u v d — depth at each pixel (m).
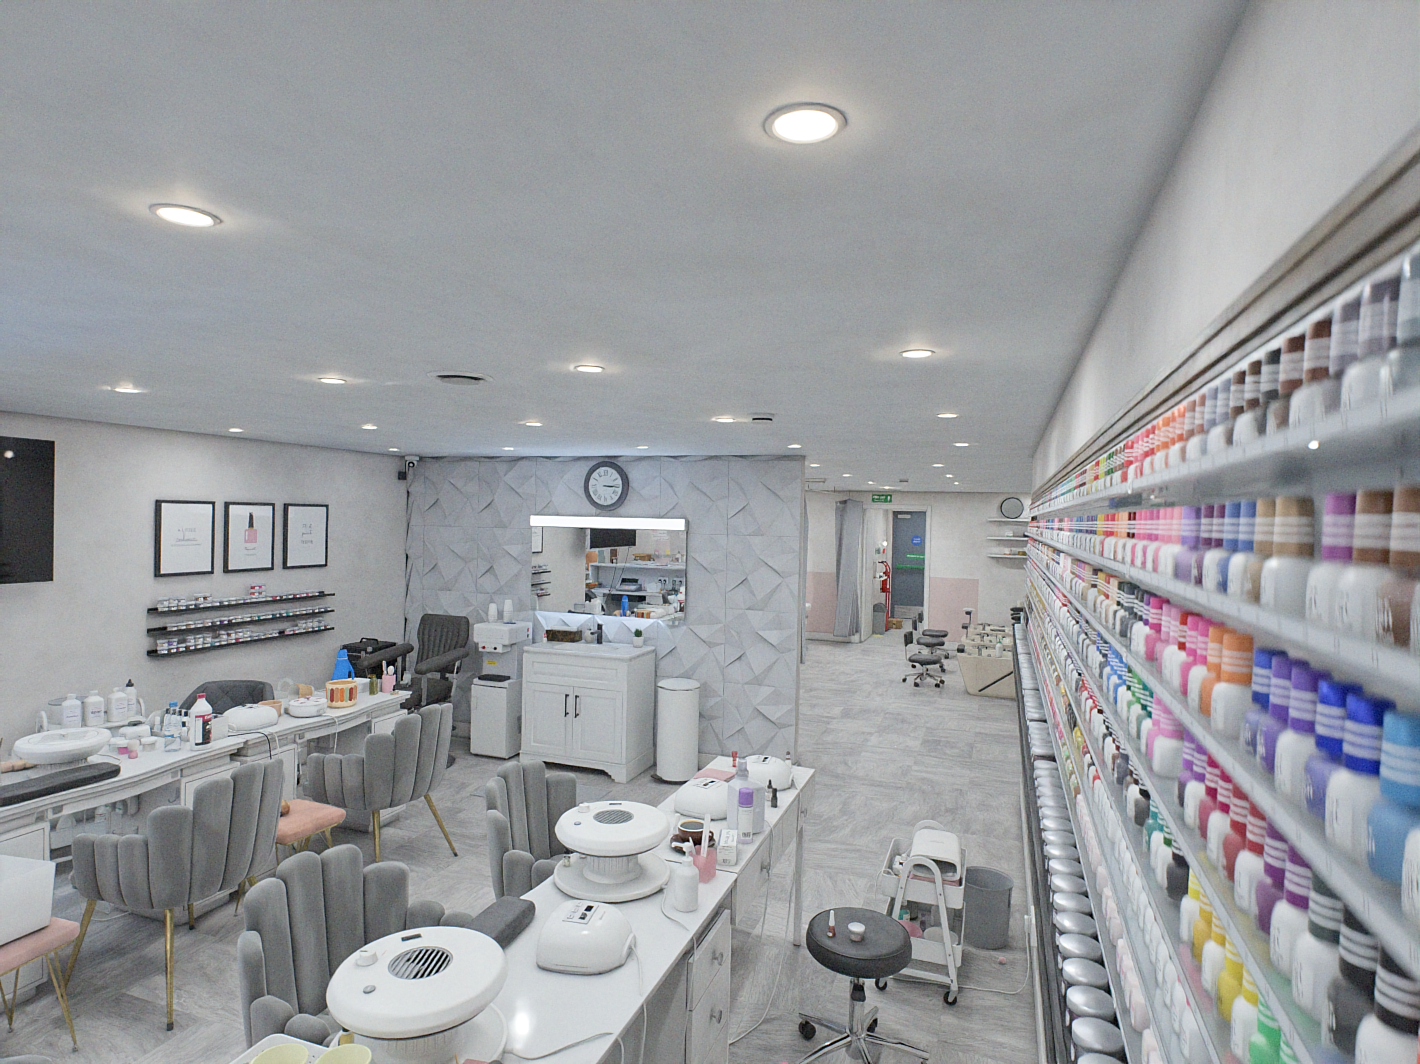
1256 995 0.494
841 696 8.516
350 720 4.407
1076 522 1.699
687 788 2.998
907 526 15.306
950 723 7.476
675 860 2.570
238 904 3.663
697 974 2.206
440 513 6.722
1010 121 0.908
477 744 6.121
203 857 2.954
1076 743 1.501
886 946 2.616
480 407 3.499
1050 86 0.834
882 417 3.526
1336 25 0.507
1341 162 0.493
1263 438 0.436
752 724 5.804
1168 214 1.024
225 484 5.221
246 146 1.015
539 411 3.590
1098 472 1.351
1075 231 1.243
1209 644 0.603
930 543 11.859
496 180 1.102
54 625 4.296
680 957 2.058
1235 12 0.708
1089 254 1.347
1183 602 0.843
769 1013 3.033
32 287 1.707
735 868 2.521
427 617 6.245
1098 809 1.191
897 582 15.376
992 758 6.392
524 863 2.799
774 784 3.238
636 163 1.039
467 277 1.561
